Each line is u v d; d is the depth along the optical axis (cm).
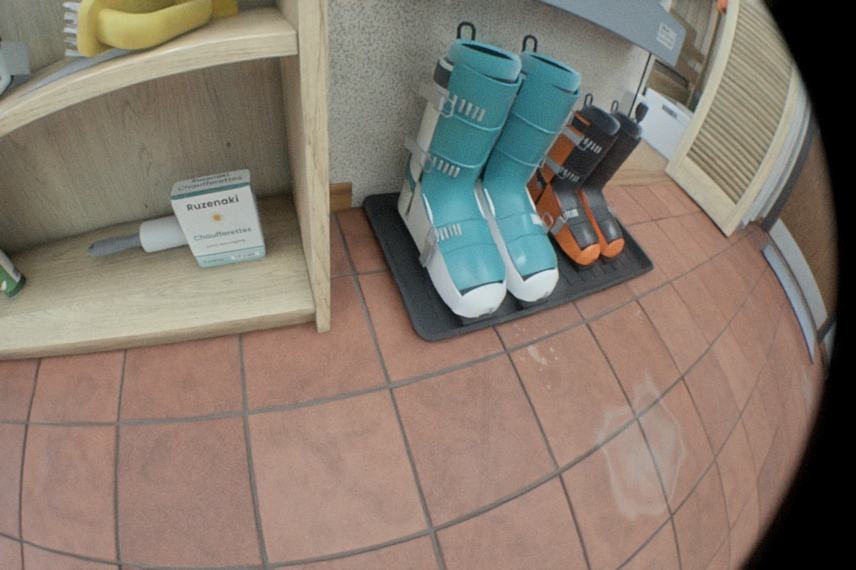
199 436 37.6
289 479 34.6
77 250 50.4
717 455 24.8
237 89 42.2
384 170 61.1
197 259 45.8
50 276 46.2
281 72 40.3
